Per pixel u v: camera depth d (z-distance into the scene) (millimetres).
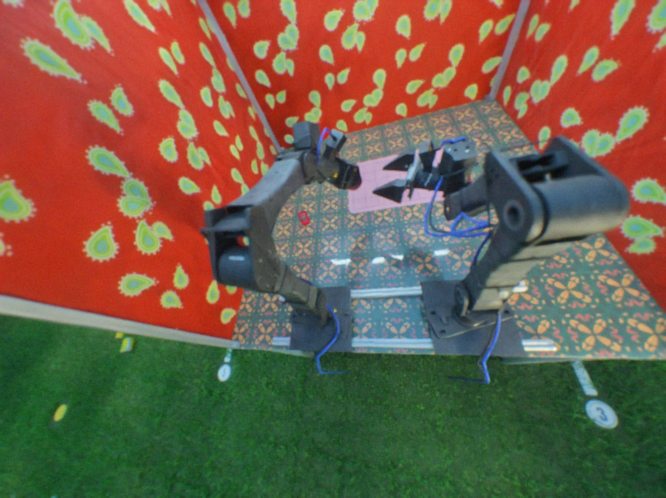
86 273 374
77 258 364
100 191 406
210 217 286
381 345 547
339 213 850
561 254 551
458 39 788
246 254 286
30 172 323
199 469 1168
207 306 622
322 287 674
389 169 622
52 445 1512
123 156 451
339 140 502
